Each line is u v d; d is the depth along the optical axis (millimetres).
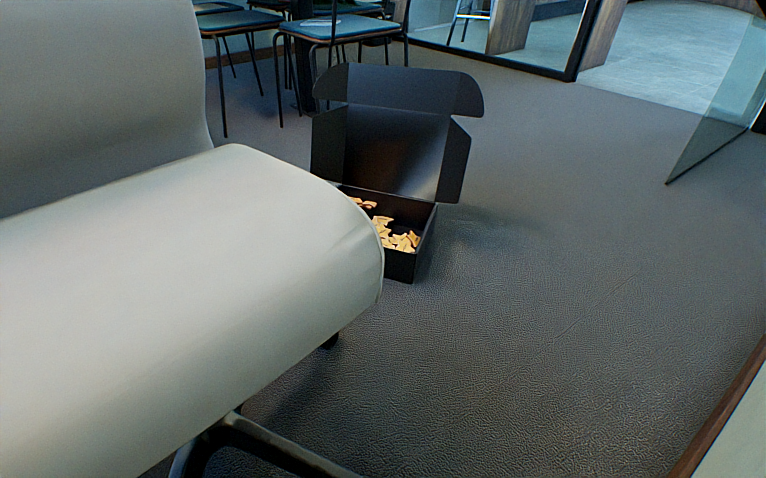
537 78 2461
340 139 1152
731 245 1123
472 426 732
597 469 665
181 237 337
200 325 268
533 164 1550
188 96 524
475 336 897
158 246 328
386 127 1095
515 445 702
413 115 1053
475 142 1726
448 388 796
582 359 839
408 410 761
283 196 388
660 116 1914
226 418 612
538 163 1555
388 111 1076
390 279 1054
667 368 815
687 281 1014
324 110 2081
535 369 824
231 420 609
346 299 332
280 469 682
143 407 240
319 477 581
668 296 975
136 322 264
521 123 1885
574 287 1010
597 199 1336
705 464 562
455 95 990
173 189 428
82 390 231
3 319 268
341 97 1102
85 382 234
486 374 818
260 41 2986
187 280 295
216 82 2585
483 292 1006
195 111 556
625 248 1127
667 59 2759
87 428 226
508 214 1280
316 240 336
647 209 1280
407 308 971
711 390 771
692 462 594
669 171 1477
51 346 249
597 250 1123
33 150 447
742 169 1477
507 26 2861
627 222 1227
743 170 1470
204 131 593
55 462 216
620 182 1422
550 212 1282
